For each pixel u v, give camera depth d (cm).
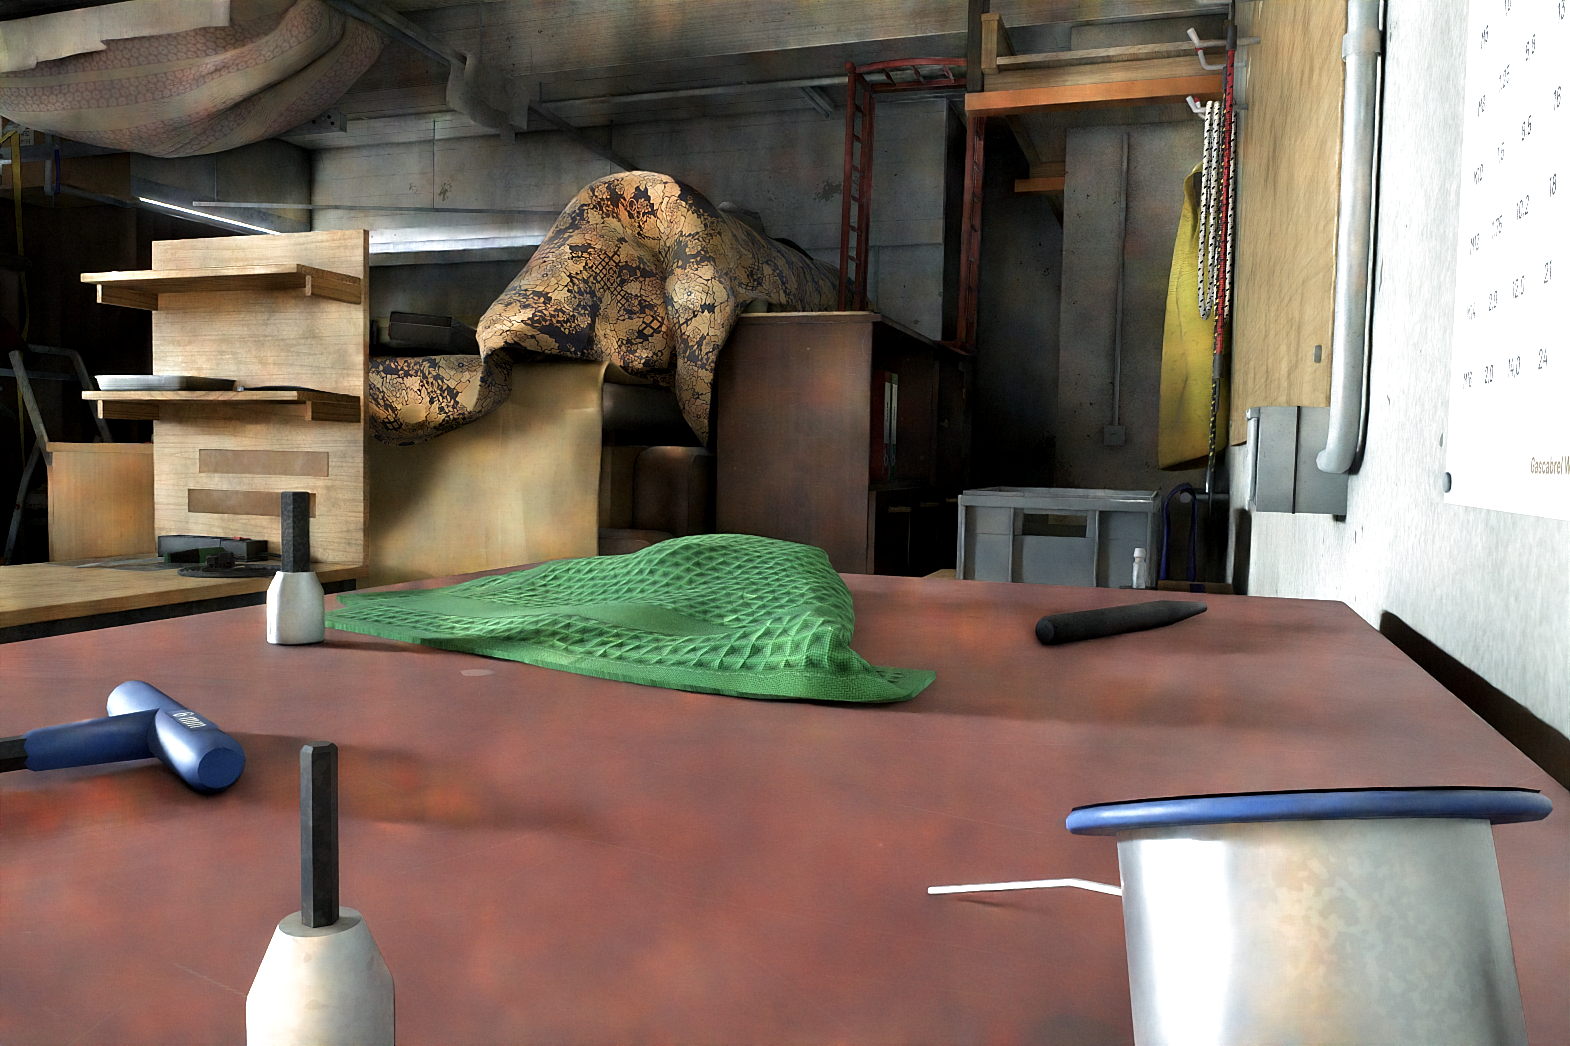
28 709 27.8
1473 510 40.3
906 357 359.2
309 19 373.5
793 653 31.1
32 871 17.3
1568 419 30.7
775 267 317.8
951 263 613.2
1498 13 39.3
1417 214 52.4
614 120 636.7
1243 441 165.2
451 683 32.2
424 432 298.1
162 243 229.6
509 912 16.3
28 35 391.4
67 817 19.9
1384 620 56.5
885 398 333.8
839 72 451.6
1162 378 265.1
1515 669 34.5
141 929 15.4
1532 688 32.8
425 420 300.5
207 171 637.5
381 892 16.9
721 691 31.2
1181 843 10.3
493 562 294.7
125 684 25.9
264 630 40.6
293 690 30.8
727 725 28.0
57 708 28.0
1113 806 10.6
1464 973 9.4
